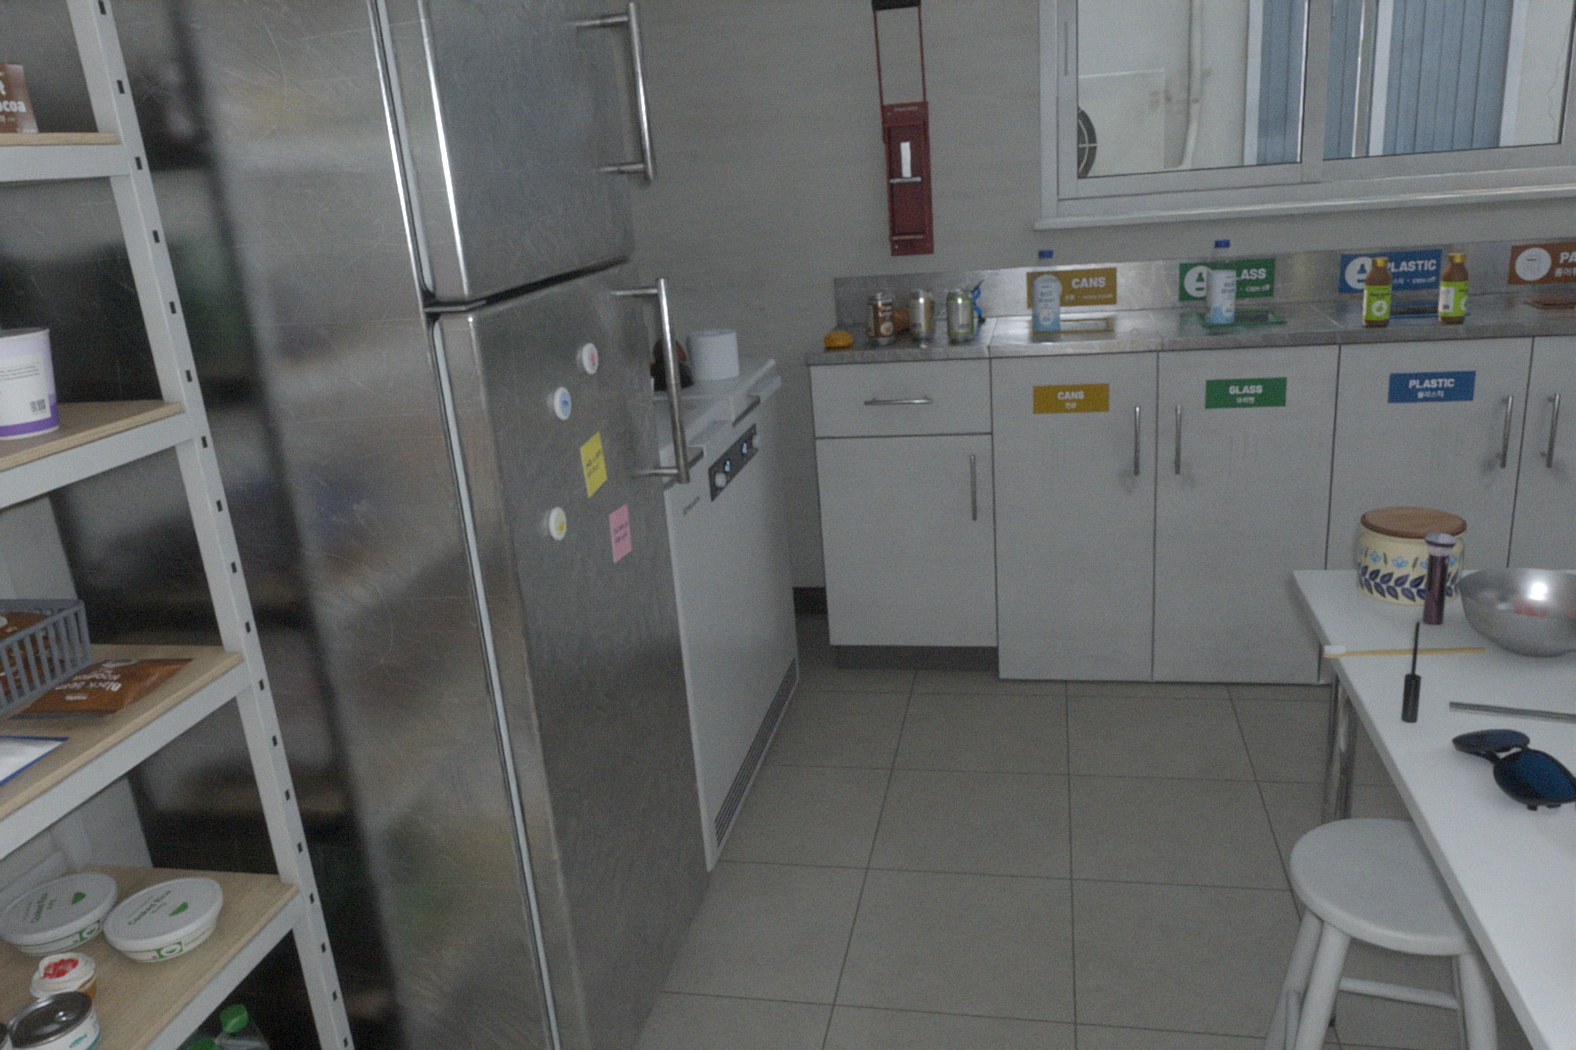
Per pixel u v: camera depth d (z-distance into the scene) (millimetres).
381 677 1575
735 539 2560
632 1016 1877
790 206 3332
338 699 1601
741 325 3468
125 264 1457
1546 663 1406
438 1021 1750
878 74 3094
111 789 1772
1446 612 1566
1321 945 1497
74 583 1629
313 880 1621
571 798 1650
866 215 3298
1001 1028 1934
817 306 3406
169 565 1587
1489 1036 1434
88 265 1467
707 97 3283
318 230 1391
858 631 3184
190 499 1433
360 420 1460
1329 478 2814
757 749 2729
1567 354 2628
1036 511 2982
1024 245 3239
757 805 2652
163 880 1628
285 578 1556
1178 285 3177
